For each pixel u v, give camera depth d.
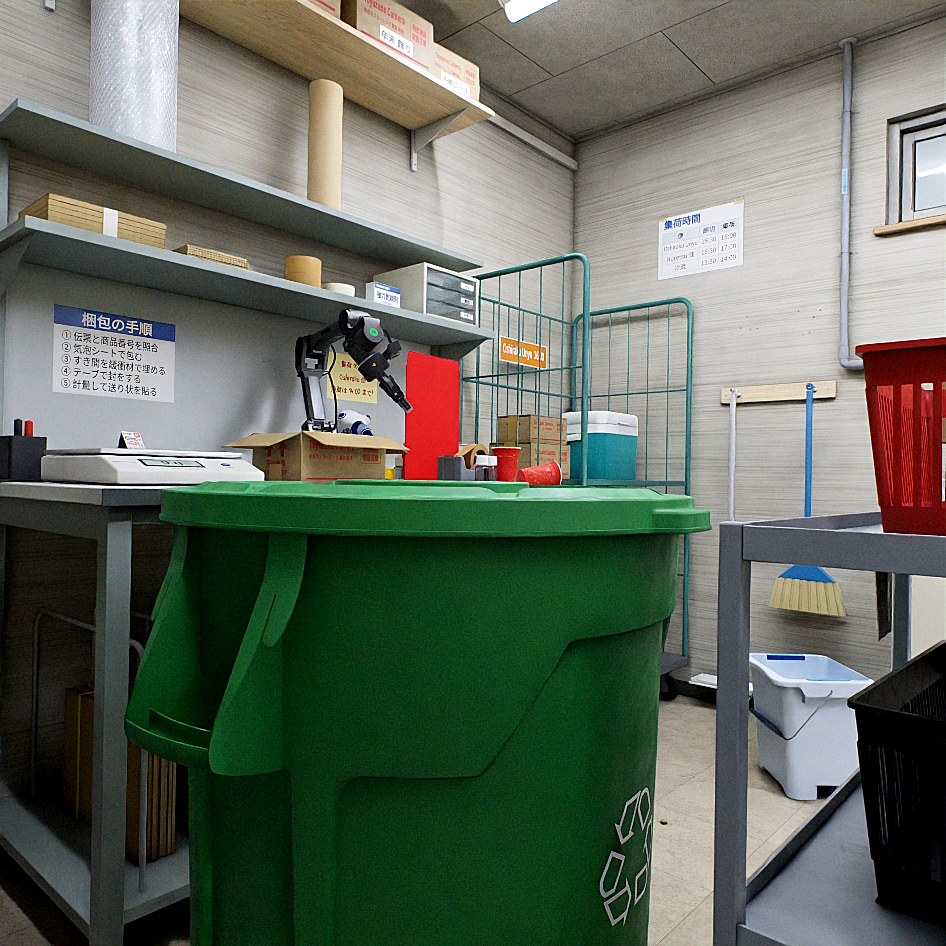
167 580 0.797
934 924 0.665
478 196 2.941
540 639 0.720
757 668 2.193
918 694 0.860
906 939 0.643
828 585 2.590
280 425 2.242
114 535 1.209
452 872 0.719
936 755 0.652
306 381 2.169
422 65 2.311
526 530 0.693
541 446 2.670
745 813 0.644
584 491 0.776
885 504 0.613
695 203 3.037
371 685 0.699
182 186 1.921
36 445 1.622
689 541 3.031
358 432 2.248
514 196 3.111
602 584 0.754
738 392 2.884
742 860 0.639
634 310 3.217
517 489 0.952
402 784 0.714
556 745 0.749
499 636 0.706
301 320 2.295
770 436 2.820
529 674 0.717
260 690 0.701
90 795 1.556
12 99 1.720
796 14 2.481
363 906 0.721
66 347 1.791
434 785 0.715
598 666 0.777
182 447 2.012
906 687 0.829
